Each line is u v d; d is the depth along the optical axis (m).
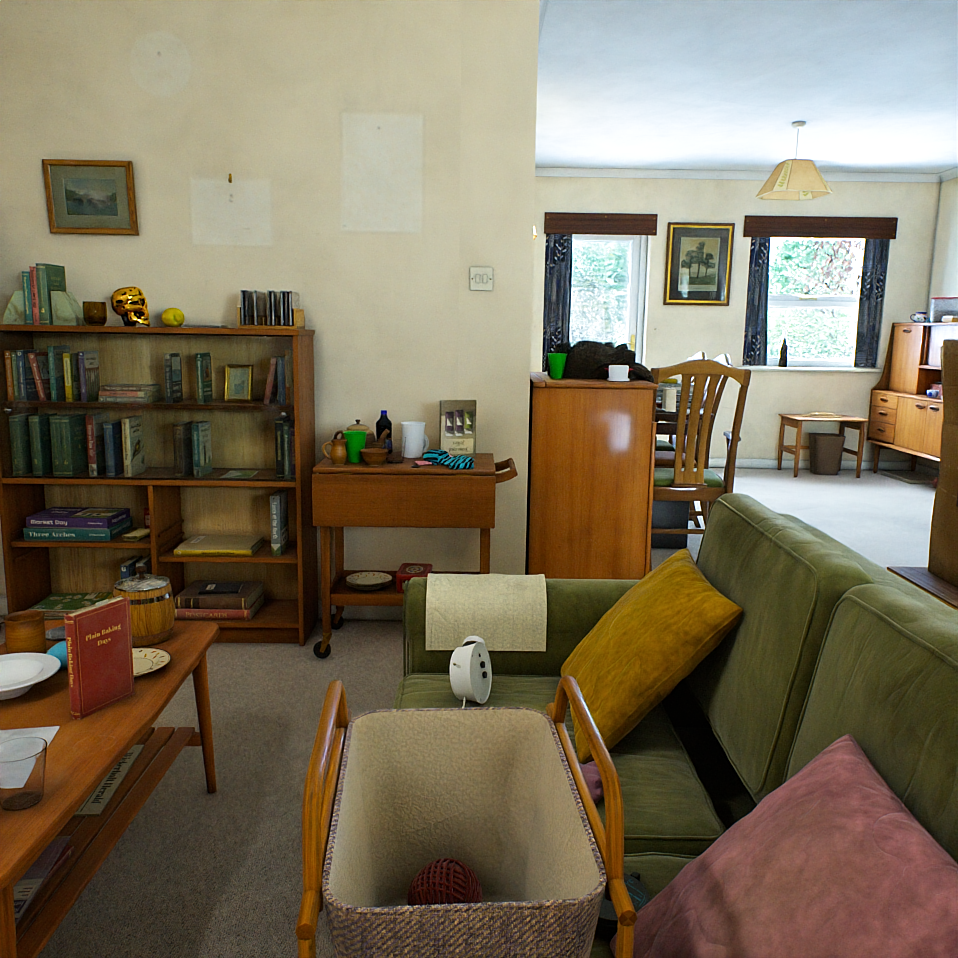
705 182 7.054
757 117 5.277
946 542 1.492
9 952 1.203
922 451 6.462
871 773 0.885
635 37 3.880
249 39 3.065
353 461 2.975
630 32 3.816
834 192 7.078
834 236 7.122
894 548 4.720
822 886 0.773
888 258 7.173
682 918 0.875
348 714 1.009
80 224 3.155
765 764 1.246
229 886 1.788
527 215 3.178
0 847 1.206
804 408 7.382
